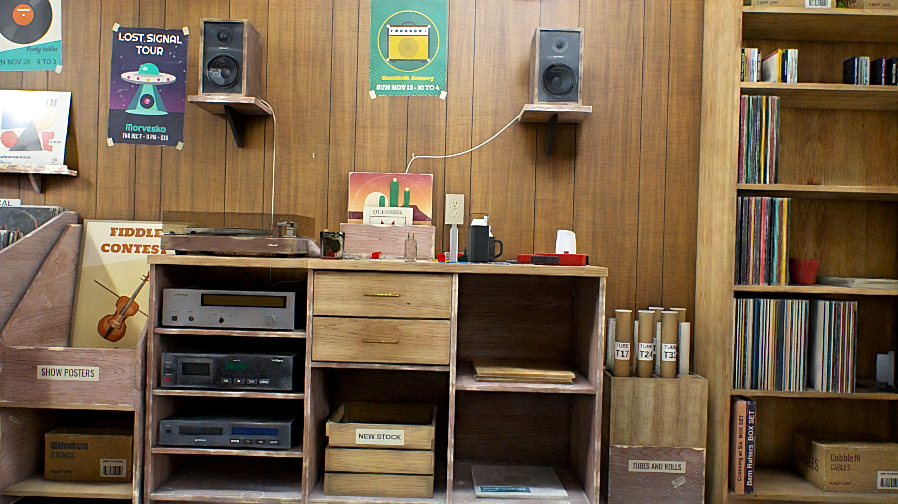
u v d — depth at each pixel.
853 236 2.744
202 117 2.776
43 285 2.508
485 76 2.763
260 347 2.499
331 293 2.286
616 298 2.764
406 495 2.334
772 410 2.751
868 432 2.748
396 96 2.767
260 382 2.298
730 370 2.431
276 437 2.302
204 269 2.744
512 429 2.758
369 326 2.286
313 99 2.771
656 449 2.487
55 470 2.415
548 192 2.764
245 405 2.556
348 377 2.763
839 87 2.424
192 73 2.775
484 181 2.766
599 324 2.279
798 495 2.436
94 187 2.782
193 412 2.430
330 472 2.342
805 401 2.750
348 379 2.763
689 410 2.485
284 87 2.772
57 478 2.414
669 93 2.757
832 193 2.494
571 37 2.531
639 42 2.757
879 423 2.748
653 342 2.672
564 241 2.486
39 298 2.486
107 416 2.787
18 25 2.779
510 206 2.766
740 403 2.429
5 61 2.781
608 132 2.760
